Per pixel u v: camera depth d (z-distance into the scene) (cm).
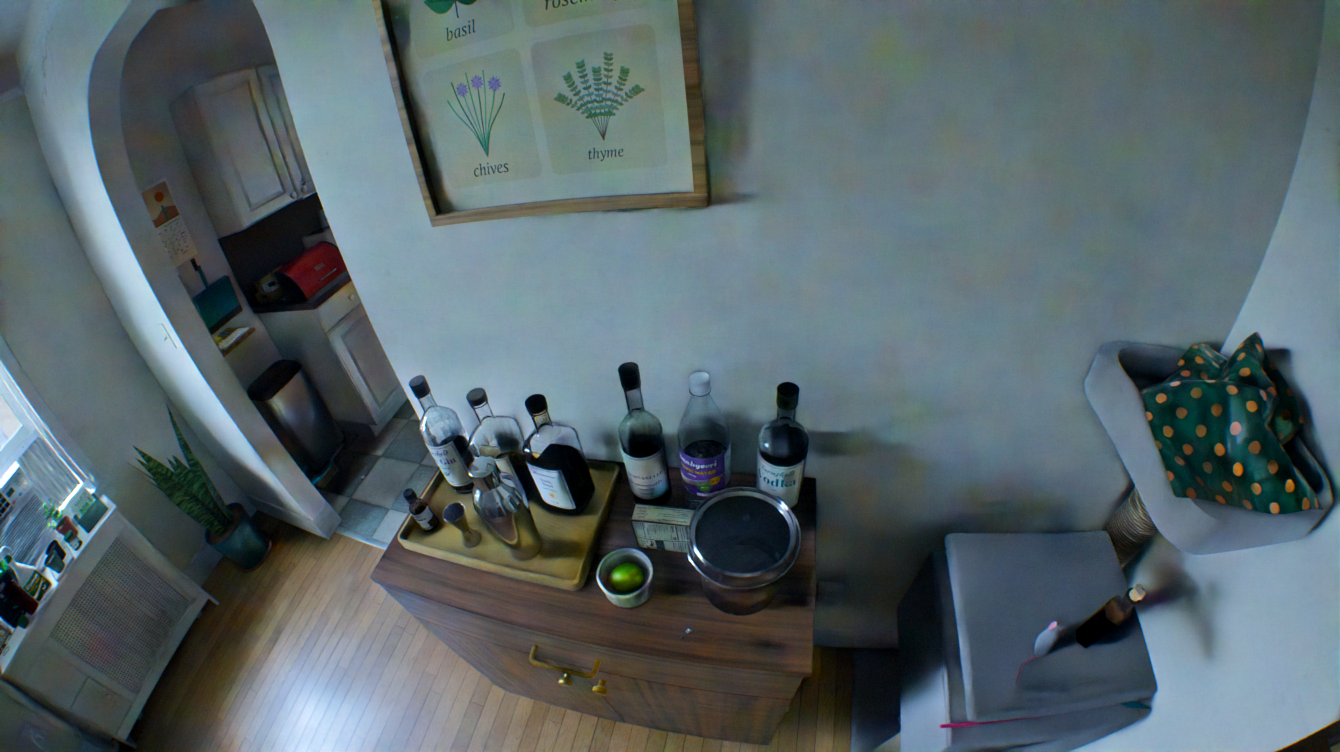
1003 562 59.1
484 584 75.6
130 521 128.0
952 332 64.2
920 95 45.7
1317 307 28.4
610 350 79.9
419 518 81.1
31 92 54.4
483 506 67.5
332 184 68.3
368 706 128.2
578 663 77.1
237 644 140.7
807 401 78.3
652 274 69.2
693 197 58.4
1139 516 55.4
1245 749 25.7
